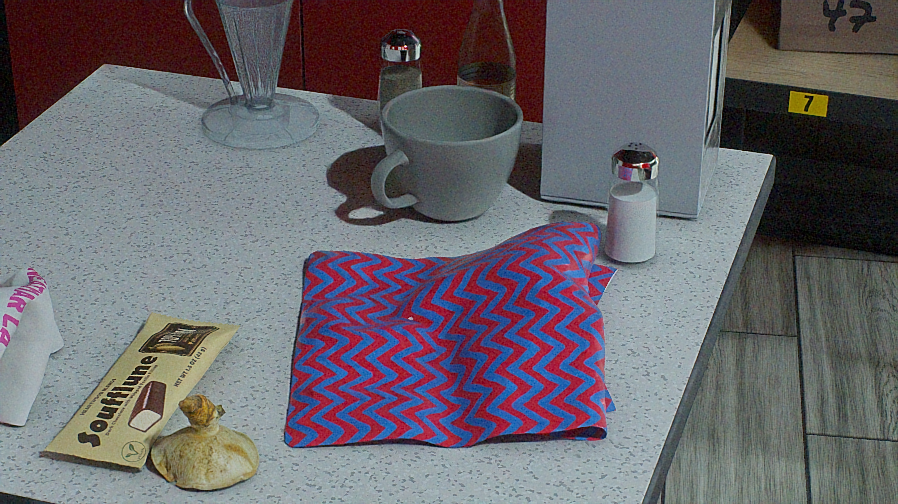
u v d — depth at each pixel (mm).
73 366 1170
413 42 1441
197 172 1420
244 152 1452
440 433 1099
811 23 2479
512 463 1078
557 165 1357
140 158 1442
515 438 1101
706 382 2541
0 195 1384
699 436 2424
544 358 1135
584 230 1266
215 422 1058
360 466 1075
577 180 1358
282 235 1329
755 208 1373
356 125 1498
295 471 1070
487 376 1129
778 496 2307
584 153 1346
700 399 2503
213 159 1440
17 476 1065
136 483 1059
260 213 1359
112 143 1466
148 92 1556
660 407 1131
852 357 2600
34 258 1297
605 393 1134
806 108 2404
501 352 1141
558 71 1321
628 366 1173
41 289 1120
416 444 1095
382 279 1267
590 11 1292
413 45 1440
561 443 1097
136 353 1153
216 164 1433
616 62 1305
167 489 1054
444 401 1131
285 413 1124
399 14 2455
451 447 1091
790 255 2867
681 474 2348
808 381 2544
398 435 1089
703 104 1301
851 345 2629
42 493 1050
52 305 1239
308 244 1317
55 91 2702
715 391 2521
